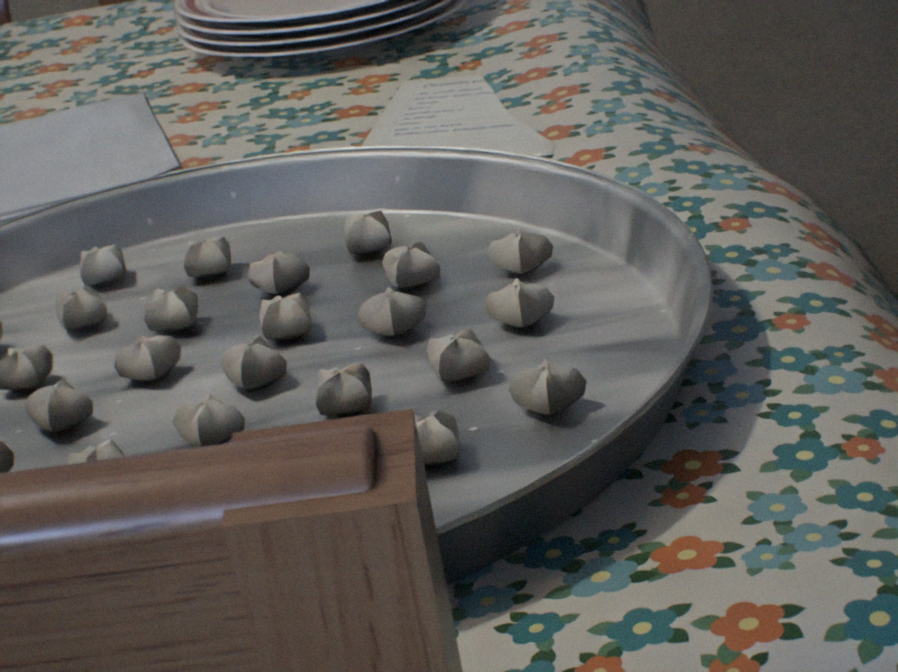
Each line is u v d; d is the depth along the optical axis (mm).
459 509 591
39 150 1012
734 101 2111
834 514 555
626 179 830
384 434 329
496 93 985
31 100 1116
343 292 765
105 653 332
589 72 976
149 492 318
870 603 504
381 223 796
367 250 790
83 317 759
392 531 315
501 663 507
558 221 788
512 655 510
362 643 328
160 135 1003
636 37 1093
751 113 2119
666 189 813
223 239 803
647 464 603
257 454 322
